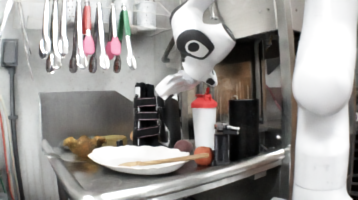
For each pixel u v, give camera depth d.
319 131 0.454
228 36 0.725
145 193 0.516
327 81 0.349
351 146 1.099
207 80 0.832
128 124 1.311
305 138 0.460
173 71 1.512
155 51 1.449
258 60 1.572
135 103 1.022
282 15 0.776
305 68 0.376
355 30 0.401
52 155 0.728
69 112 1.150
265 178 0.853
